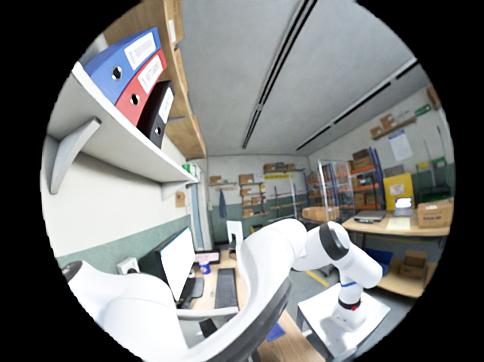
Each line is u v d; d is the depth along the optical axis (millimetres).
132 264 223
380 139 1370
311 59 680
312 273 1136
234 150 3057
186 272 491
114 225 219
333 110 1493
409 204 389
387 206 1138
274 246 159
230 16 291
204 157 1301
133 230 318
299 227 224
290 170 3518
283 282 99
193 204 2226
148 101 238
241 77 974
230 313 208
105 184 203
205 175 2724
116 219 235
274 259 134
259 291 88
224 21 330
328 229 197
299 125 2058
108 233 180
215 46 560
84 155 109
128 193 328
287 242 174
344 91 1015
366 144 1760
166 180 615
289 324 211
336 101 1260
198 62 688
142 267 291
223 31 424
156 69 169
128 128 139
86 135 63
